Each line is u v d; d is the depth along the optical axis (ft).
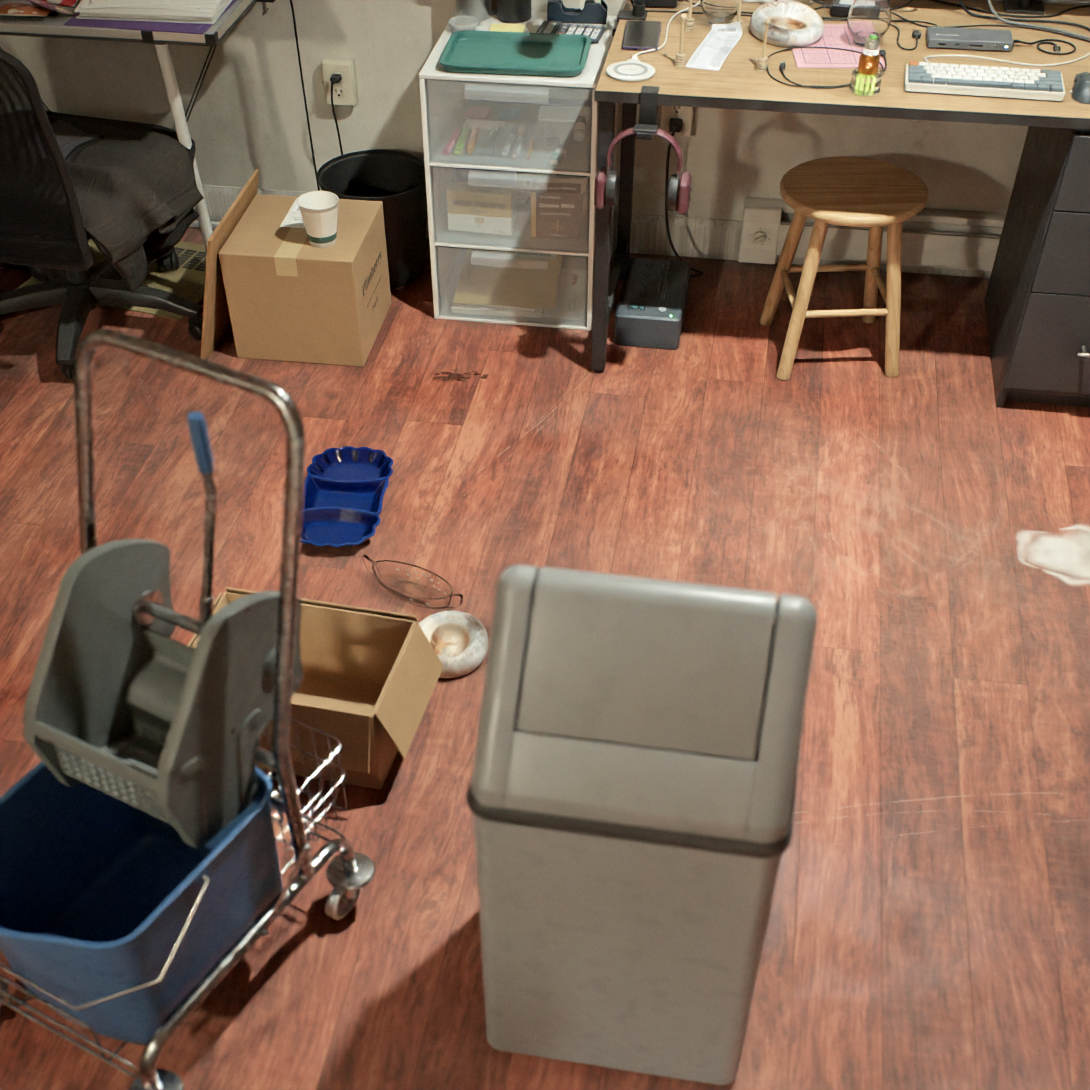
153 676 6.560
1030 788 8.055
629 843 5.465
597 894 5.748
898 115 9.262
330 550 9.638
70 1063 6.854
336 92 11.870
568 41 10.668
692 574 9.424
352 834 7.858
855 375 11.133
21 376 11.229
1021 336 10.271
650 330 11.321
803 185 10.419
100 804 6.996
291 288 10.853
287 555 5.694
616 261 11.685
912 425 10.637
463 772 8.180
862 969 7.197
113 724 6.605
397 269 12.018
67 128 11.146
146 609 6.452
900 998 7.073
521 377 11.155
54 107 12.516
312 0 11.469
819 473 10.216
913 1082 6.741
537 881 5.759
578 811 5.379
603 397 10.943
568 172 10.684
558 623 5.339
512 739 5.382
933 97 9.331
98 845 7.098
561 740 5.350
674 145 9.503
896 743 8.313
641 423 10.687
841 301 11.949
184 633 9.052
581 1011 6.430
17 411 10.877
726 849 5.344
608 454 10.406
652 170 12.042
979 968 7.195
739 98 9.355
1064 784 8.074
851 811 7.945
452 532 9.767
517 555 9.582
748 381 11.086
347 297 10.838
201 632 5.753
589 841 5.502
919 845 7.767
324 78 11.803
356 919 7.447
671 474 10.223
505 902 5.910
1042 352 10.336
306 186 12.674
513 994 6.432
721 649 5.257
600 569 9.470
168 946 6.154
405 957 7.274
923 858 7.703
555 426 10.669
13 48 12.180
